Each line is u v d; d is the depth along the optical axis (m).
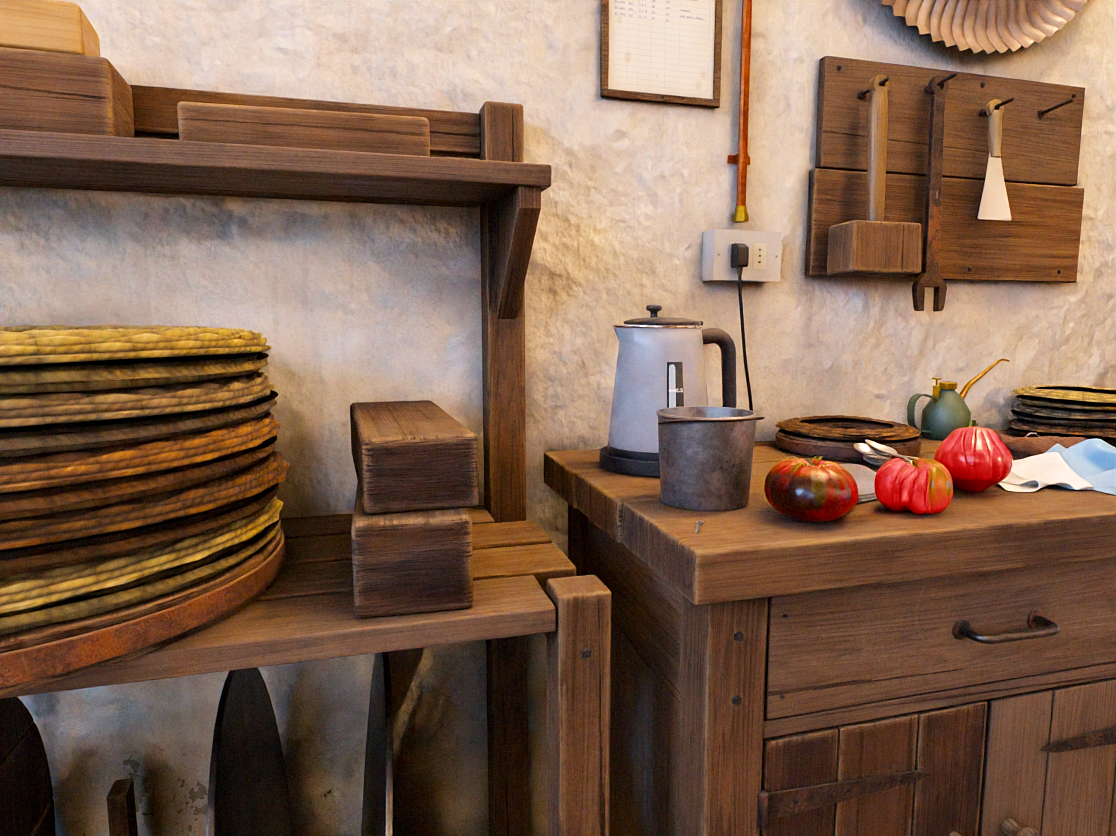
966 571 0.838
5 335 0.600
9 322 1.053
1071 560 0.882
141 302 1.097
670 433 0.897
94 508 0.659
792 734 0.844
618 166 1.277
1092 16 1.524
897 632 0.860
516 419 1.203
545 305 1.271
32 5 0.861
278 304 1.151
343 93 1.138
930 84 1.370
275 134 0.949
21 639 0.619
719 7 1.280
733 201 1.347
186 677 1.180
